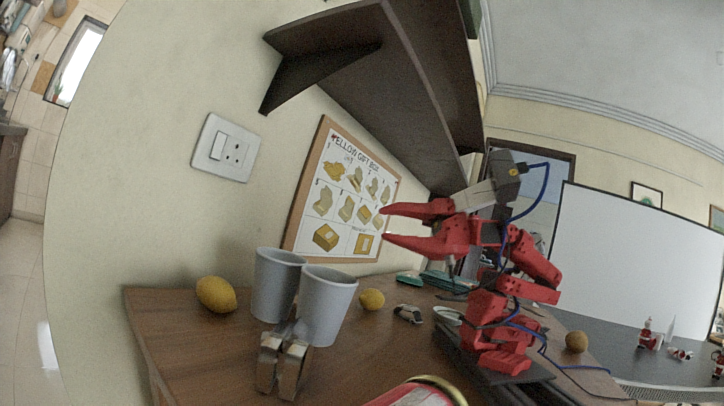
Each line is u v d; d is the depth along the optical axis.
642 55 1.014
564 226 1.535
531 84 2.109
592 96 1.808
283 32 0.311
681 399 0.238
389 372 0.289
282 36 0.322
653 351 0.604
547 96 2.110
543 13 1.235
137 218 0.240
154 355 0.151
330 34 0.304
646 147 1.621
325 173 0.565
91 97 0.141
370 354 0.326
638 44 0.956
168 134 0.257
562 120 2.071
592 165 1.895
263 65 0.357
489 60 1.962
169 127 0.255
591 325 1.044
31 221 0.717
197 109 0.285
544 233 5.788
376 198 0.806
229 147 0.346
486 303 0.290
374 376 0.272
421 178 1.080
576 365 0.378
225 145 0.339
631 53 1.076
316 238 0.591
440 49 0.631
